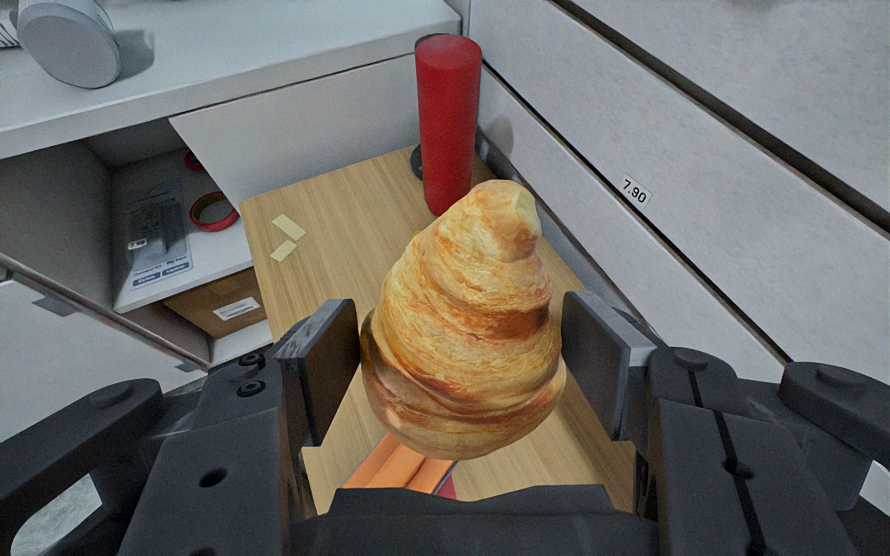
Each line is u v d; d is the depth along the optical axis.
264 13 0.462
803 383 0.053
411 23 0.446
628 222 0.315
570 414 0.338
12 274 0.467
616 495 0.303
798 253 0.206
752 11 0.183
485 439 0.098
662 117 0.249
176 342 0.745
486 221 0.062
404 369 0.091
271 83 0.416
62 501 0.781
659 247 0.295
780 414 0.054
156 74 0.390
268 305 0.399
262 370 0.064
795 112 0.183
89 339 0.596
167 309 0.764
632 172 0.290
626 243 0.327
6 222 0.473
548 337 0.091
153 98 0.377
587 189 0.347
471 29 0.422
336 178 0.503
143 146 0.774
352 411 0.340
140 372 0.724
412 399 0.095
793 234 0.205
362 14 0.459
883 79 0.152
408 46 0.453
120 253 0.659
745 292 0.243
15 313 0.499
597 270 0.410
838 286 0.195
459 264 0.065
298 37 0.430
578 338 0.092
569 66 0.307
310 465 0.317
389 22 0.448
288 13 0.462
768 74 0.187
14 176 0.517
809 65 0.172
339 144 0.519
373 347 0.099
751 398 0.058
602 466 0.315
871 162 0.165
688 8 0.209
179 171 0.770
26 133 0.353
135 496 0.057
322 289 0.410
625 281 0.348
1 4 0.481
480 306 0.067
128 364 0.688
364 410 0.341
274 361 0.066
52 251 0.528
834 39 0.161
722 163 0.225
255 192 0.519
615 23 0.254
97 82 0.371
